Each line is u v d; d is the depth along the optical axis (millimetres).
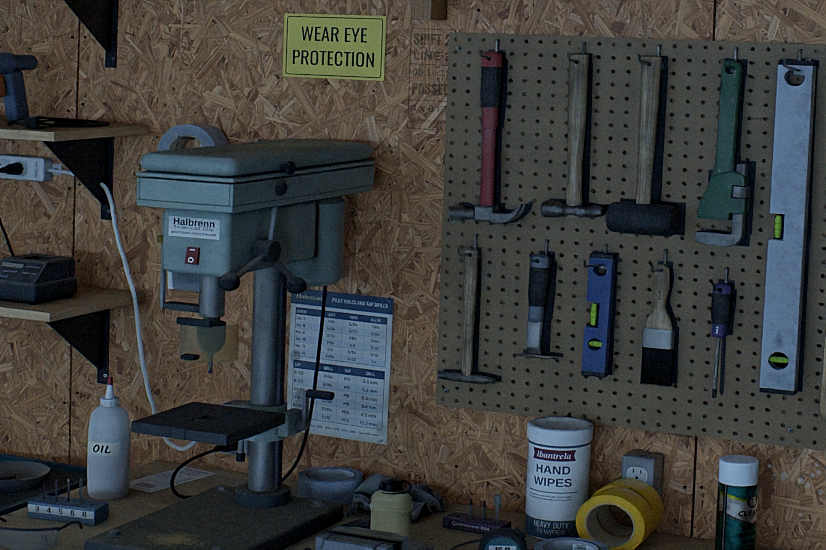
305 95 3133
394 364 3075
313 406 3076
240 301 3192
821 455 2790
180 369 3244
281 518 2798
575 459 2824
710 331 2830
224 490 2946
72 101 3325
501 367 2998
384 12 3071
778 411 2790
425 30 3041
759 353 2800
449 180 3007
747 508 2715
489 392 2979
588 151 2904
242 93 3182
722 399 2825
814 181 2762
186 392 3240
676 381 2853
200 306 2720
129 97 3275
